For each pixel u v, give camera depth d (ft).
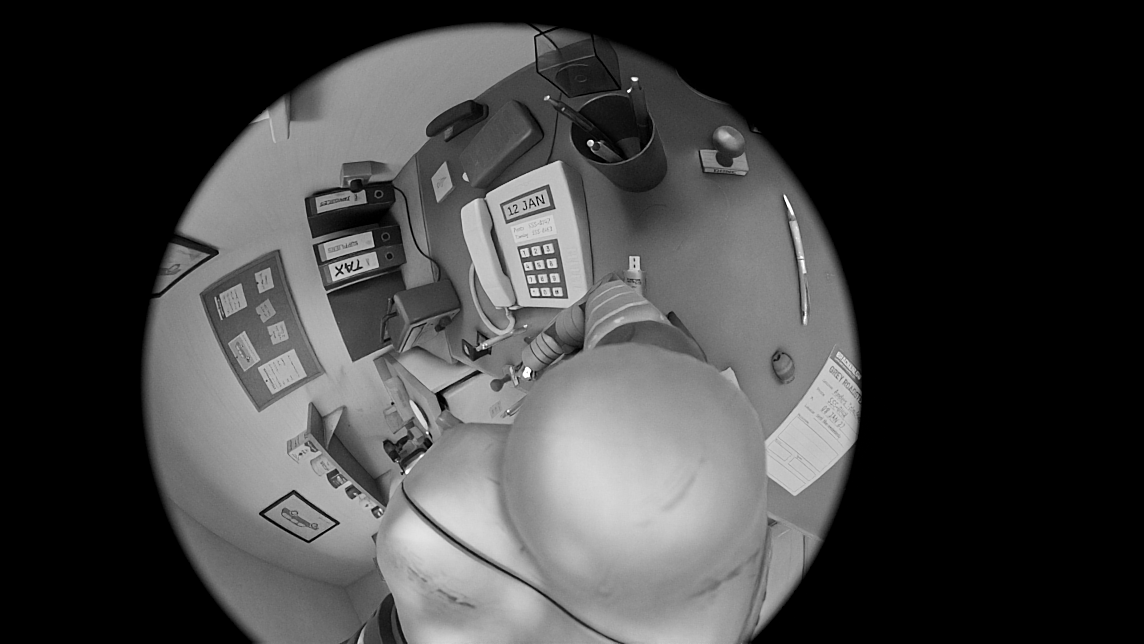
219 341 1.103
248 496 1.671
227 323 1.154
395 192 1.572
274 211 0.874
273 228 1.152
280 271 1.539
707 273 0.458
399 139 0.810
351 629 2.277
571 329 0.404
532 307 1.183
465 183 0.987
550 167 0.504
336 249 1.476
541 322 1.191
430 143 0.916
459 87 0.399
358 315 2.075
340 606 2.804
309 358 2.300
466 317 1.743
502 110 0.454
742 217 0.247
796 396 0.280
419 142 0.933
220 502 1.134
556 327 0.455
